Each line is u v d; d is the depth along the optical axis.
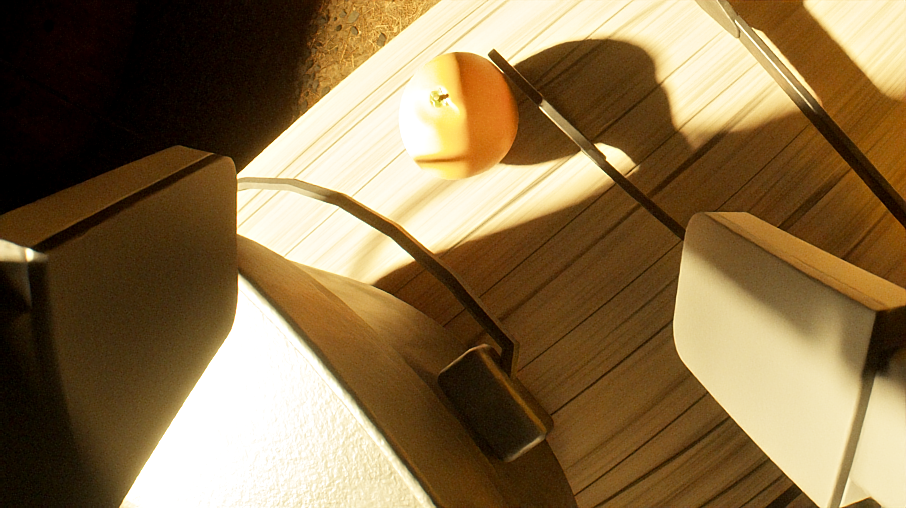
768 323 0.052
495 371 0.108
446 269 0.126
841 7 0.260
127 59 1.014
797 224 0.218
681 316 0.069
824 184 0.225
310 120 0.230
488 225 0.215
